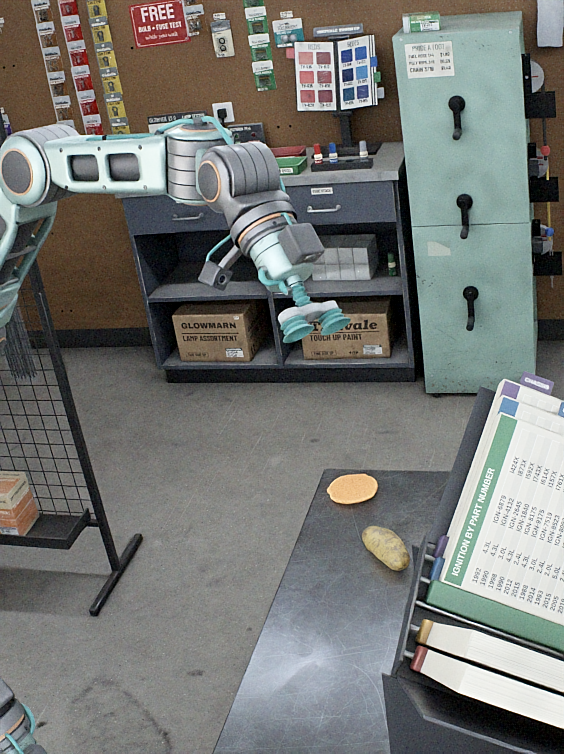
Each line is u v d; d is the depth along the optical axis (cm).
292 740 109.5
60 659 272.7
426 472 156.2
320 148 385.6
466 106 322.0
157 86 398.5
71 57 400.2
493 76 314.6
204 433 380.7
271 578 294.5
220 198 97.0
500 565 102.8
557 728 93.2
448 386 376.7
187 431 384.0
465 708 85.8
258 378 412.0
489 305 355.9
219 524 324.0
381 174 347.5
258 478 346.3
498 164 329.2
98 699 256.1
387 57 369.5
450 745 97.5
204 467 357.9
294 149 383.0
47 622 288.6
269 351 413.7
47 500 351.7
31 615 292.5
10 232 121.9
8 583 308.8
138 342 463.8
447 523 113.2
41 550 323.5
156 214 378.6
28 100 415.7
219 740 111.0
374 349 392.1
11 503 282.6
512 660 76.3
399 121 381.2
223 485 345.3
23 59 406.5
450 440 350.9
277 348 397.3
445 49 314.1
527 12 347.4
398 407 377.8
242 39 379.9
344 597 131.5
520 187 331.2
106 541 298.1
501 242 342.8
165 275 419.9
